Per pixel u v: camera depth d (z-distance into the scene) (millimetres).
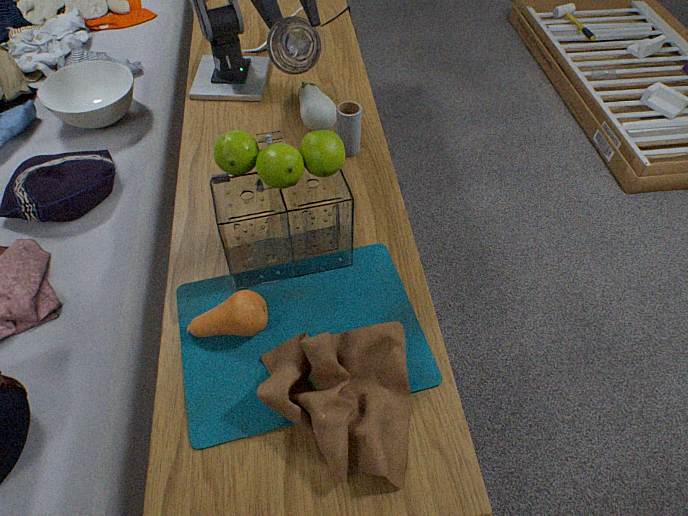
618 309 1680
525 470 1357
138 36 1605
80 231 1096
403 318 782
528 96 2426
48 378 885
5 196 1081
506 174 2082
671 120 2190
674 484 1340
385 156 1023
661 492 1328
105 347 923
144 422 916
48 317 957
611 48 2666
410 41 2727
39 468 792
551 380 1519
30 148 1263
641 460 1378
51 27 1500
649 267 1791
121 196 1164
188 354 739
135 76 1466
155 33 1617
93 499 768
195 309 787
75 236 1087
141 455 883
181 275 832
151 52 1547
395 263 853
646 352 1582
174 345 752
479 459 1373
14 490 772
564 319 1653
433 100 2395
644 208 1972
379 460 616
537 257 1813
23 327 942
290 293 808
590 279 1755
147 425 932
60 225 1106
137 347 945
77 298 989
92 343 928
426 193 2007
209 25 1038
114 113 1251
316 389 693
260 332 763
